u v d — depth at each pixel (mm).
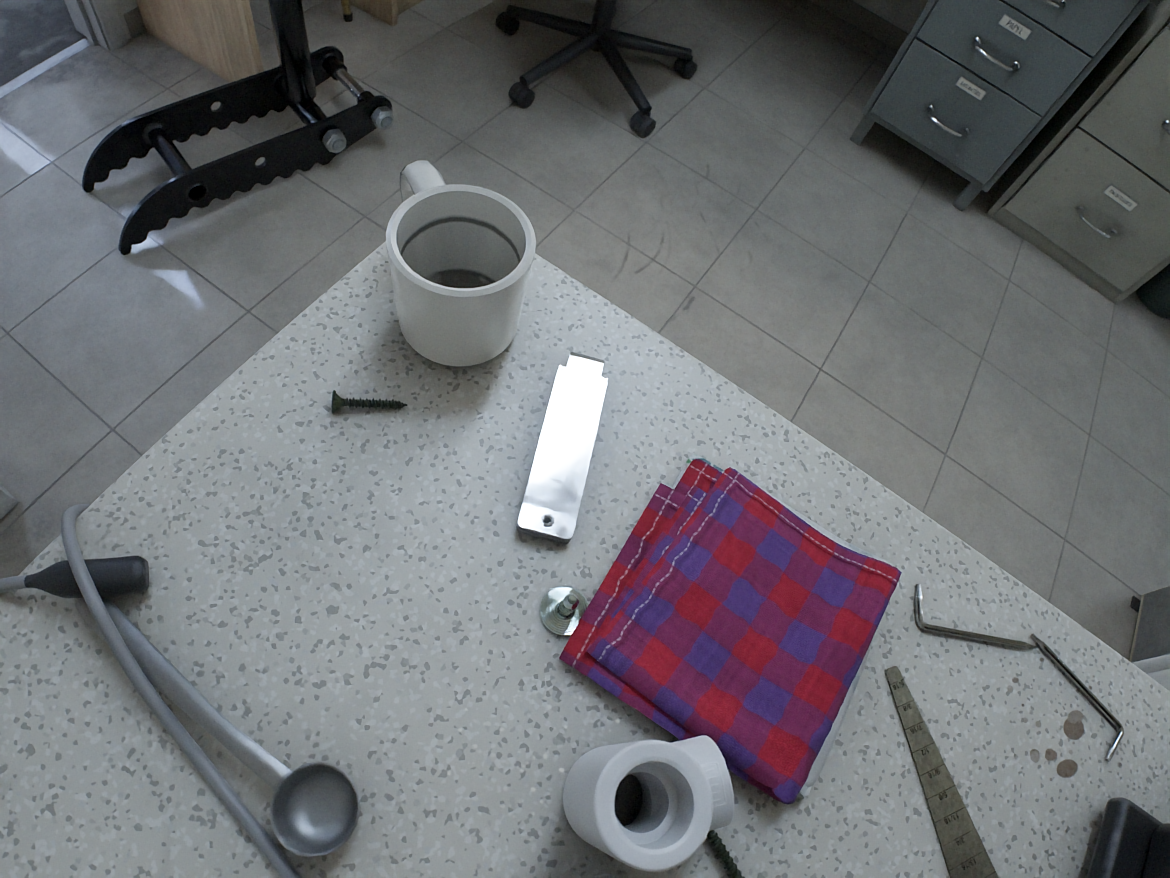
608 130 1705
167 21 1513
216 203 1396
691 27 1996
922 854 250
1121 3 1231
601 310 338
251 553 258
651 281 1503
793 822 248
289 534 263
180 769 220
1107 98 1442
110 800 211
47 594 236
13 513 1047
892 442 1428
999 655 294
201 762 218
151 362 1212
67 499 1076
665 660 258
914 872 246
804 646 268
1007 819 261
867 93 2014
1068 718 285
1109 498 1478
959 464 1438
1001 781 268
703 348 1446
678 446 312
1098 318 1755
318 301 313
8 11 1573
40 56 1513
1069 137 1561
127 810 211
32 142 1390
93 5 1444
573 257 1494
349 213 1443
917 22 1530
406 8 1795
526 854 229
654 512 290
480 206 288
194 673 235
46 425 1123
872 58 2120
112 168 1351
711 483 301
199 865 208
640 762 194
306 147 1417
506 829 231
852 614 271
